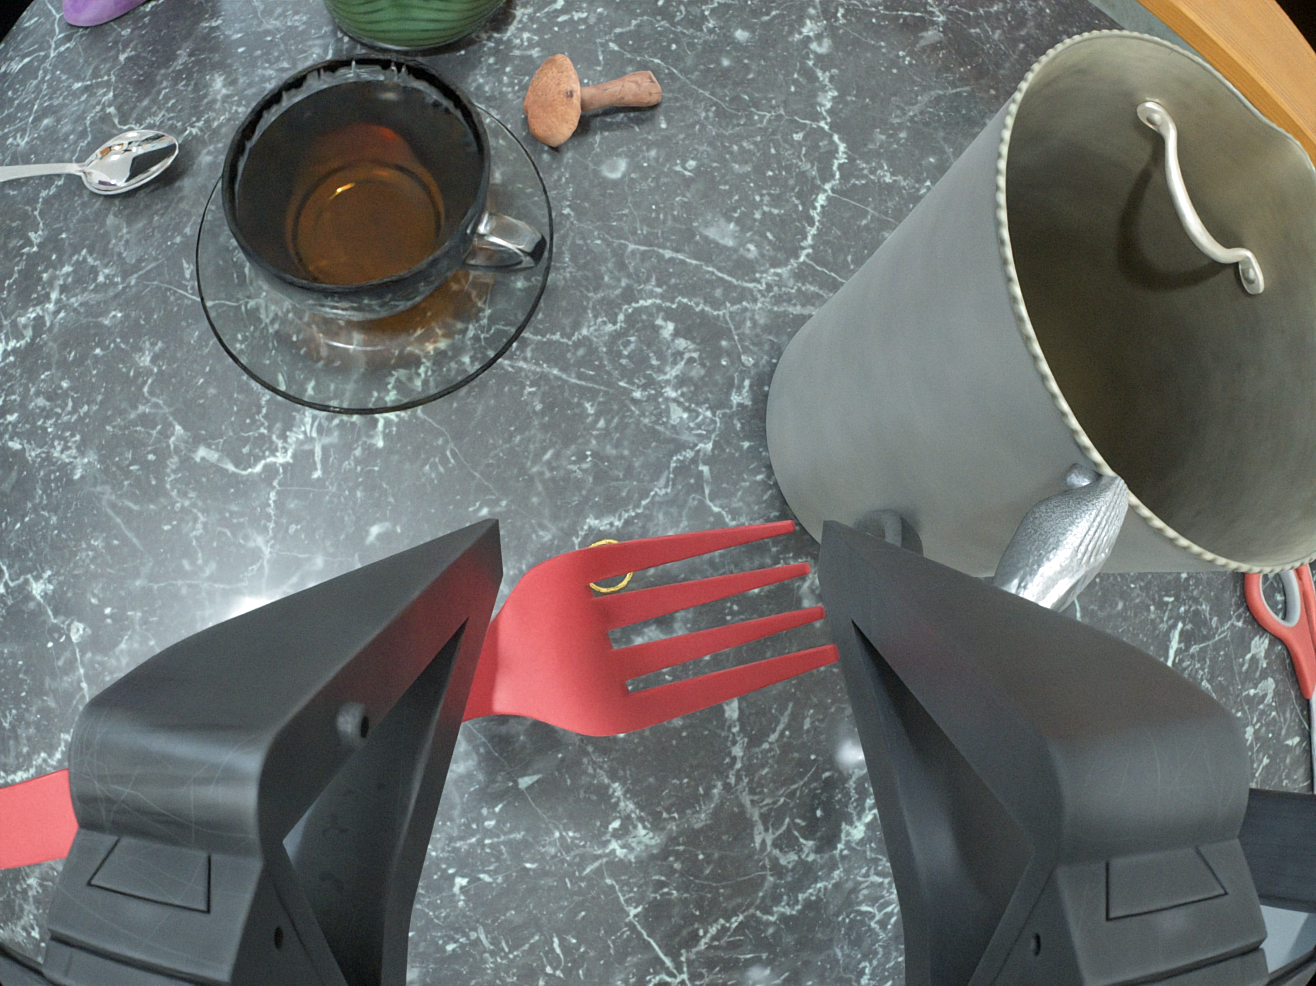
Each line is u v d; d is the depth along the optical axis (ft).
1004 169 0.625
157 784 0.231
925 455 0.848
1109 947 0.208
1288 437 0.821
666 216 1.304
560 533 1.227
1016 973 0.247
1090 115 0.825
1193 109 0.761
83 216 1.156
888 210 1.368
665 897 1.194
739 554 1.265
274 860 0.240
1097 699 0.260
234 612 1.142
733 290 1.308
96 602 1.107
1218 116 0.746
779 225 1.333
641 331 1.278
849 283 1.055
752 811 1.228
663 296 1.289
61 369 1.130
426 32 1.204
